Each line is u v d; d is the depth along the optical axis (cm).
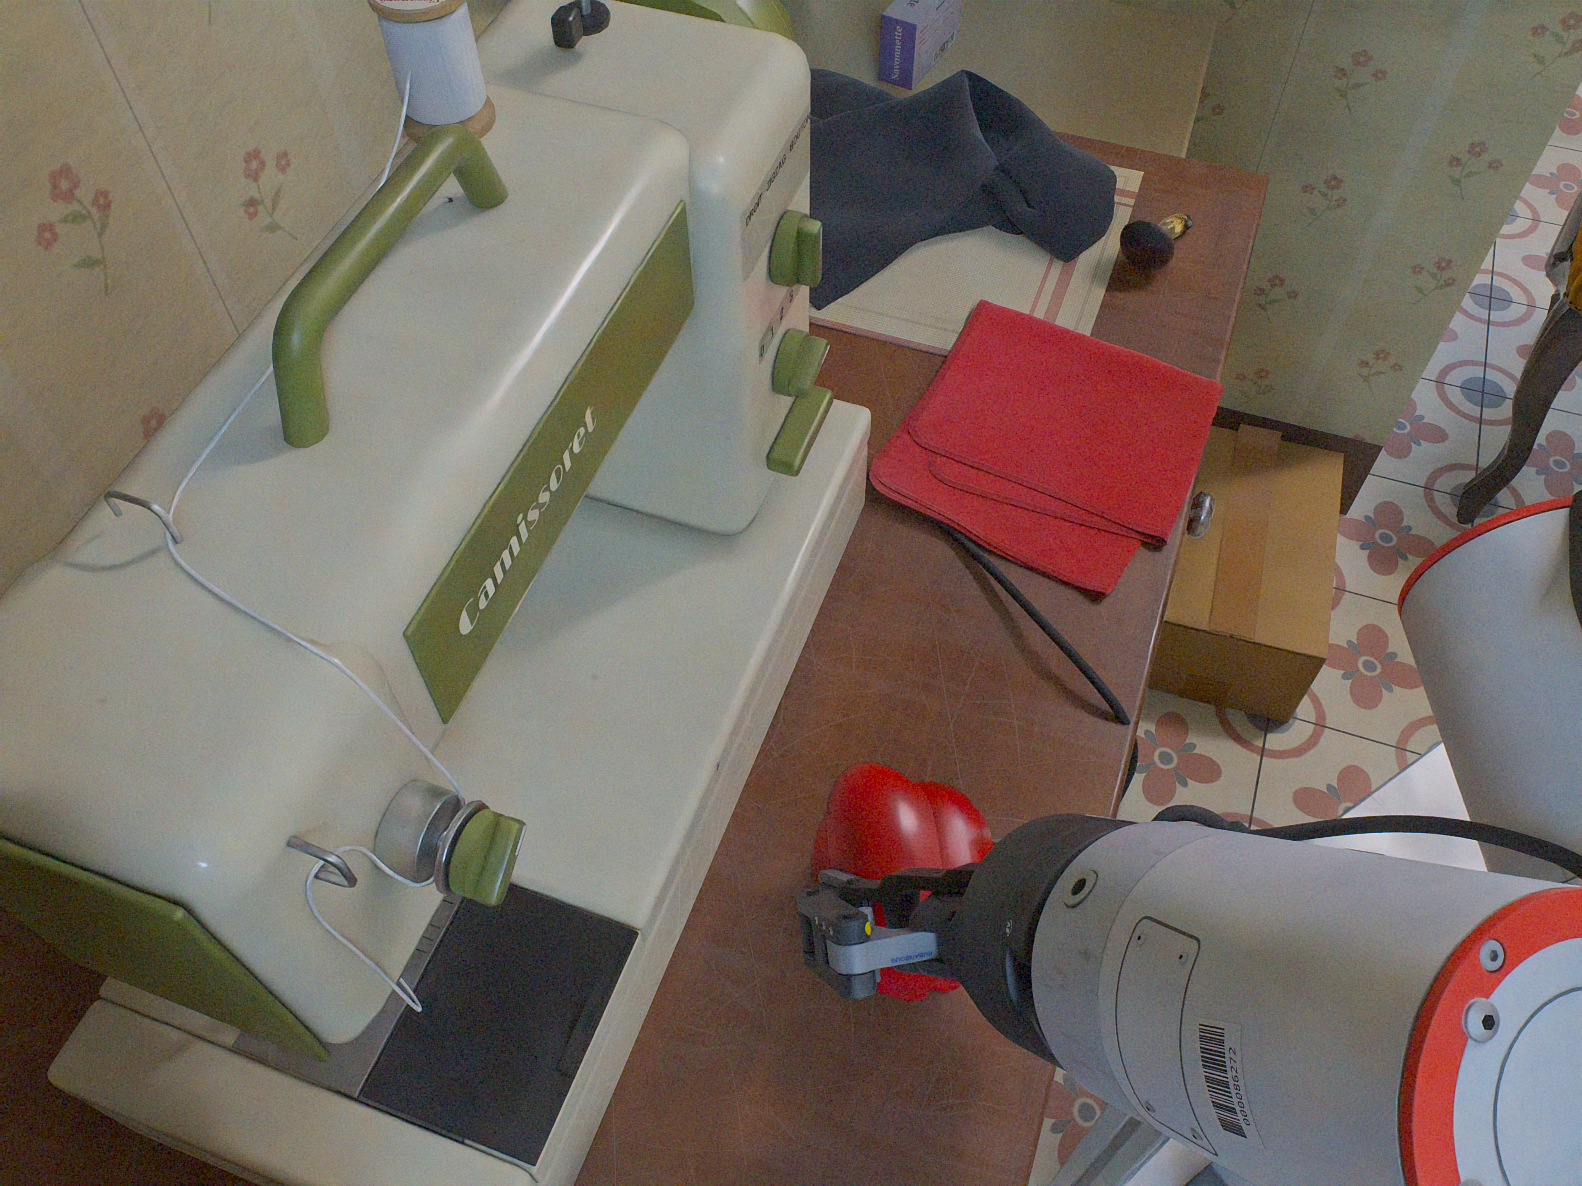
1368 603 156.7
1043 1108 51.8
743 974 54.9
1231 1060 26.8
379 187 38.6
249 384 35.7
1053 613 65.4
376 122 78.7
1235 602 140.5
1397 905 25.2
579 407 39.0
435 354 36.3
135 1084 44.9
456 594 34.7
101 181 60.1
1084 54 116.0
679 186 42.5
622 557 57.9
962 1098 51.9
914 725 61.8
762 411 53.9
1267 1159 26.4
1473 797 35.4
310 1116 44.3
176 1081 45.0
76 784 28.7
